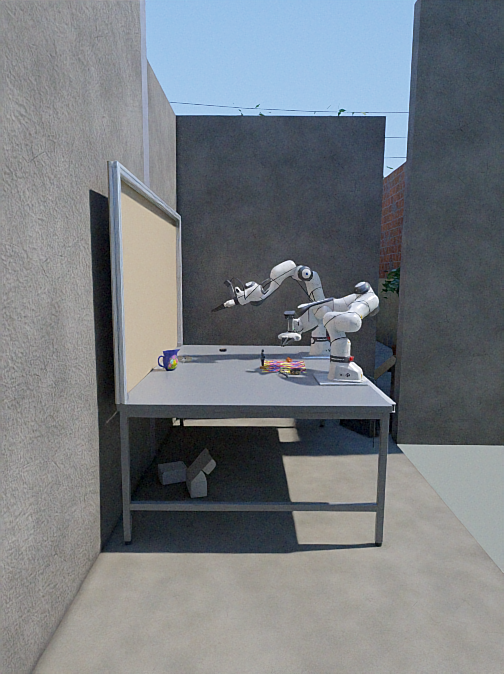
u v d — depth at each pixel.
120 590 1.972
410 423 3.701
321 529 2.461
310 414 2.211
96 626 1.769
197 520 2.542
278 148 4.181
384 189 9.332
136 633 1.736
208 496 2.820
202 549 2.273
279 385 2.591
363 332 4.406
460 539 2.378
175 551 2.254
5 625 1.391
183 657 1.628
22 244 1.470
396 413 3.743
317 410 2.198
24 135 1.475
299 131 4.158
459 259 3.515
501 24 3.281
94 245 2.118
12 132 1.403
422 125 3.383
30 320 1.526
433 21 3.284
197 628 1.763
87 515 2.062
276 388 2.521
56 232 1.717
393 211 8.697
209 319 4.408
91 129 2.066
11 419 1.414
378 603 1.906
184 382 2.646
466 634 1.744
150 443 3.282
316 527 2.481
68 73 1.811
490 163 3.414
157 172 3.424
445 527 2.491
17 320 1.443
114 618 1.811
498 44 3.300
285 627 1.771
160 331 3.260
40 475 1.608
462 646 1.687
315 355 3.513
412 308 3.572
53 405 1.706
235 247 4.310
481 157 3.409
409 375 3.646
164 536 2.384
